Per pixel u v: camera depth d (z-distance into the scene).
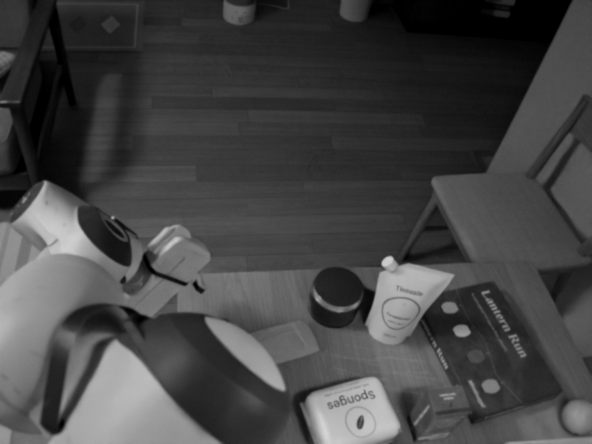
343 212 2.274
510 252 1.615
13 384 0.320
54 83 2.194
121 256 0.655
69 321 0.333
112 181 2.226
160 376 0.297
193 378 0.293
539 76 2.001
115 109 2.539
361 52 3.170
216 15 3.255
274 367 0.333
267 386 0.309
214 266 2.005
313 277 1.129
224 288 1.083
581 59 1.774
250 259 2.048
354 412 0.874
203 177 2.308
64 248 0.632
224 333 0.322
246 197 2.261
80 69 2.721
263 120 2.619
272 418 0.307
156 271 0.809
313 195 2.318
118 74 2.729
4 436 1.497
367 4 3.338
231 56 2.965
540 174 2.019
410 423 0.929
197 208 2.186
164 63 2.843
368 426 0.860
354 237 2.188
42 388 0.324
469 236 1.644
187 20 3.174
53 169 2.230
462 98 2.980
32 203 0.662
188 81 2.759
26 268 0.410
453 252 2.202
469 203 1.736
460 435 0.937
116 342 0.335
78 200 0.719
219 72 2.847
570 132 1.735
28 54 1.774
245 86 2.790
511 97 3.060
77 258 0.443
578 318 1.828
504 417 0.970
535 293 1.175
